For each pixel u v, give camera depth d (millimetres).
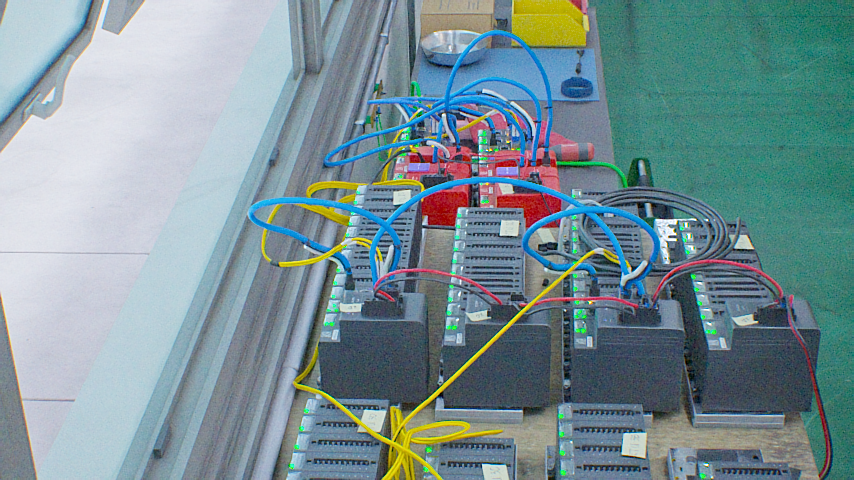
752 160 4154
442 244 2043
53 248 2773
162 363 1683
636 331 1573
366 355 1622
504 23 3222
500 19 3222
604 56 4961
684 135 4329
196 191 2134
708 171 4093
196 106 3417
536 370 1611
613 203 1903
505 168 2194
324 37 2516
